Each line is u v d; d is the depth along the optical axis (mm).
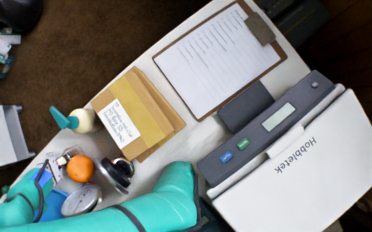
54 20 1329
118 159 581
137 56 1315
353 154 415
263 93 547
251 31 556
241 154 463
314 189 424
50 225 165
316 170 421
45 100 1360
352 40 767
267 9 744
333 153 418
